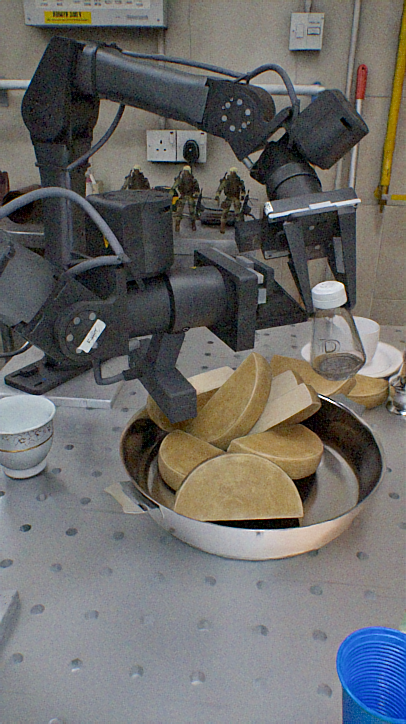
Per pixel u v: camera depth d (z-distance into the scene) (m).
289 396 0.686
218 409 0.725
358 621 0.528
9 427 0.734
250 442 0.667
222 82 0.655
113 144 1.798
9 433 0.655
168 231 0.493
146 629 0.517
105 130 1.783
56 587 0.558
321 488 0.687
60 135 0.749
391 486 0.703
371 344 0.946
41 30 1.683
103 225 0.459
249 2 1.604
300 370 0.870
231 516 0.611
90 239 0.501
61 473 0.717
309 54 1.643
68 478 0.708
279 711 0.452
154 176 1.827
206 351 1.039
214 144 1.769
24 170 1.858
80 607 0.537
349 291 0.630
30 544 0.608
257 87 0.677
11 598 0.527
